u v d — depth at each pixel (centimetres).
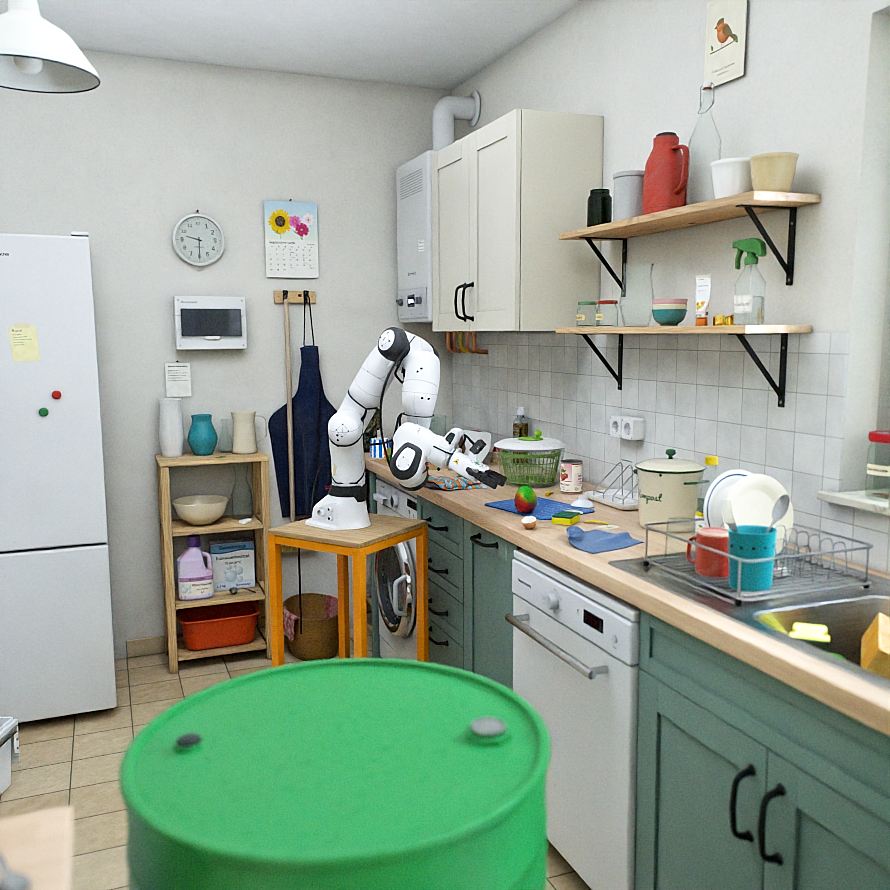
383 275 420.3
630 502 279.6
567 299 302.8
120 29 338.0
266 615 391.2
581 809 217.5
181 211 383.5
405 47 358.1
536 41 341.2
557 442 310.3
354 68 386.2
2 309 305.0
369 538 273.5
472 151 321.8
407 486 268.1
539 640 220.2
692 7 253.9
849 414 210.0
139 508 392.4
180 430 383.2
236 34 342.7
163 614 402.1
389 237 419.1
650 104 274.7
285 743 125.1
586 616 208.7
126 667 386.8
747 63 234.2
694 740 177.0
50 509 318.5
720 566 189.3
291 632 389.9
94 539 325.2
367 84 406.4
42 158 361.7
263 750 123.1
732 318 238.1
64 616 324.8
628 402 293.2
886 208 206.1
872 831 135.7
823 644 165.4
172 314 387.3
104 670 332.4
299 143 398.3
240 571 399.4
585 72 309.2
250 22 329.5
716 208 220.5
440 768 117.7
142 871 108.4
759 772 158.5
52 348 312.2
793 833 151.5
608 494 293.0
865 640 168.2
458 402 433.7
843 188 206.7
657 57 270.3
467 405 423.1
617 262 296.4
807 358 218.5
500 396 387.4
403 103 413.6
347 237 411.6
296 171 399.4
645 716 191.5
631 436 284.5
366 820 105.4
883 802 133.4
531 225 294.3
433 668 150.7
